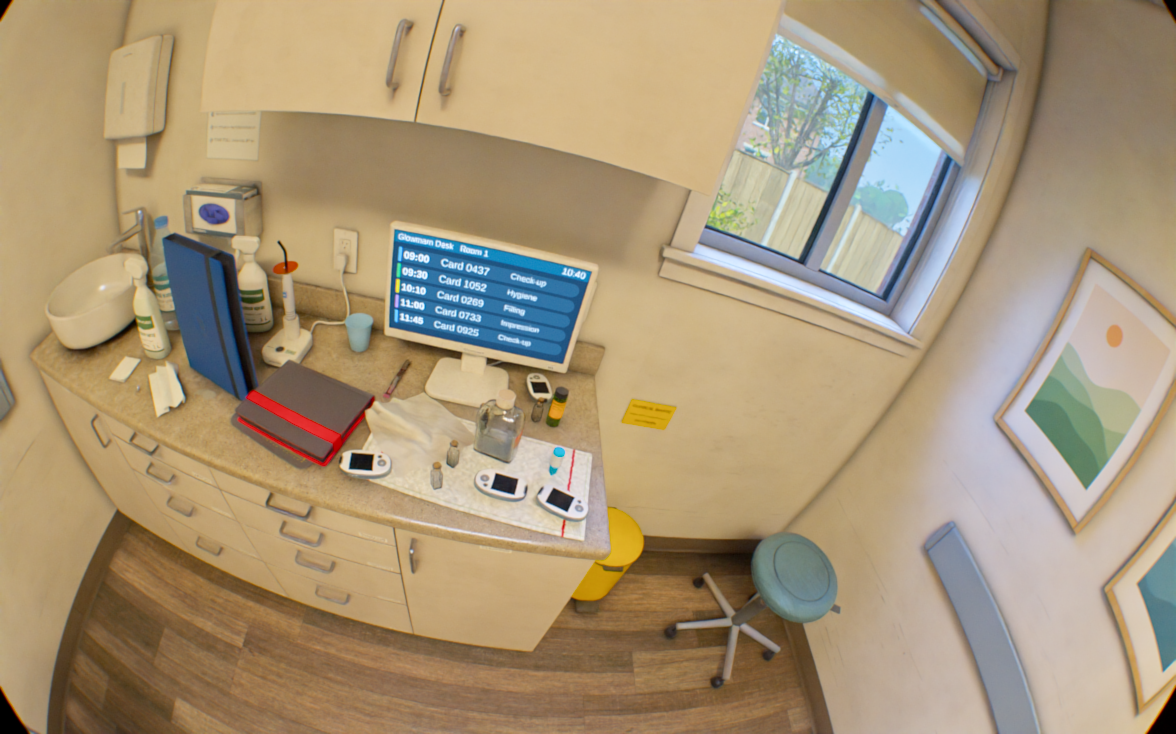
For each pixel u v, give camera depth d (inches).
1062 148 22.36
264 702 27.86
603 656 50.41
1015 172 31.35
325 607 39.23
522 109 20.18
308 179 32.15
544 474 32.32
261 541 30.07
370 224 35.53
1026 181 29.69
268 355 31.18
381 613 38.41
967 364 40.06
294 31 15.36
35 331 15.95
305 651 36.74
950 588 32.38
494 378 39.72
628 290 41.10
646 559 67.17
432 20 16.68
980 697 20.15
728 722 43.26
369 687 36.63
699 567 68.01
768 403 50.80
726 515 65.14
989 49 23.90
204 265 20.67
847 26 27.97
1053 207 25.80
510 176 34.19
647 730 41.27
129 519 34.53
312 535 28.43
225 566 35.71
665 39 18.09
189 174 28.90
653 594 61.45
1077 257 22.84
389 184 33.56
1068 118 19.85
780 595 42.17
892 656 36.63
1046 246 27.63
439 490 28.04
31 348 15.35
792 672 51.50
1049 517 22.64
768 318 43.56
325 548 29.62
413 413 33.25
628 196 35.74
